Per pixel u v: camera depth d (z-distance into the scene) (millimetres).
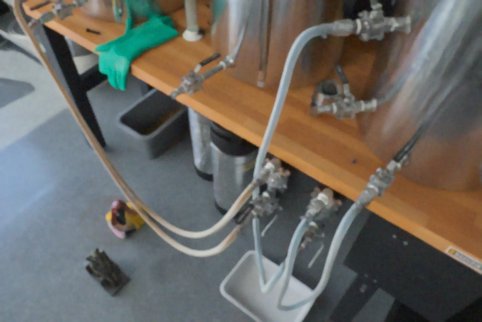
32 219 1895
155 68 1258
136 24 1417
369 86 1005
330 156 1038
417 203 949
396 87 875
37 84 2527
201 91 1192
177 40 1359
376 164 1024
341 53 1332
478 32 672
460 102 772
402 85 855
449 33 710
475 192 973
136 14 1388
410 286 1082
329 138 1079
